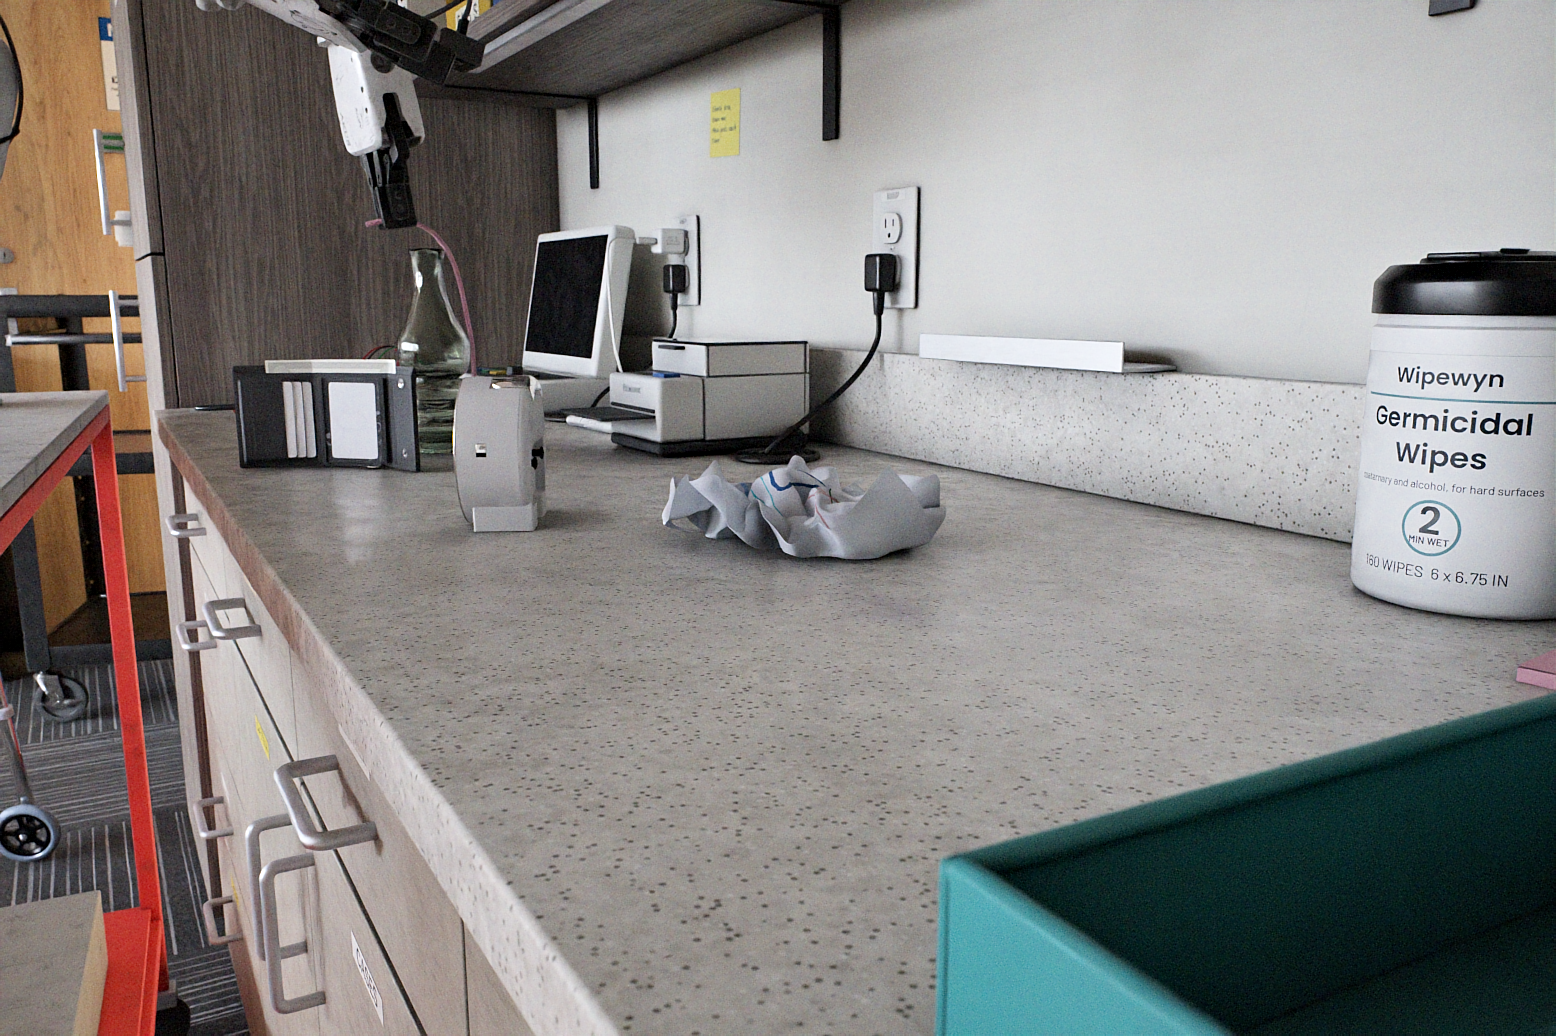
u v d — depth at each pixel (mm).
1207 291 854
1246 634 554
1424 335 575
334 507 888
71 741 2872
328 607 602
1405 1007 258
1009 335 1039
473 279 1894
